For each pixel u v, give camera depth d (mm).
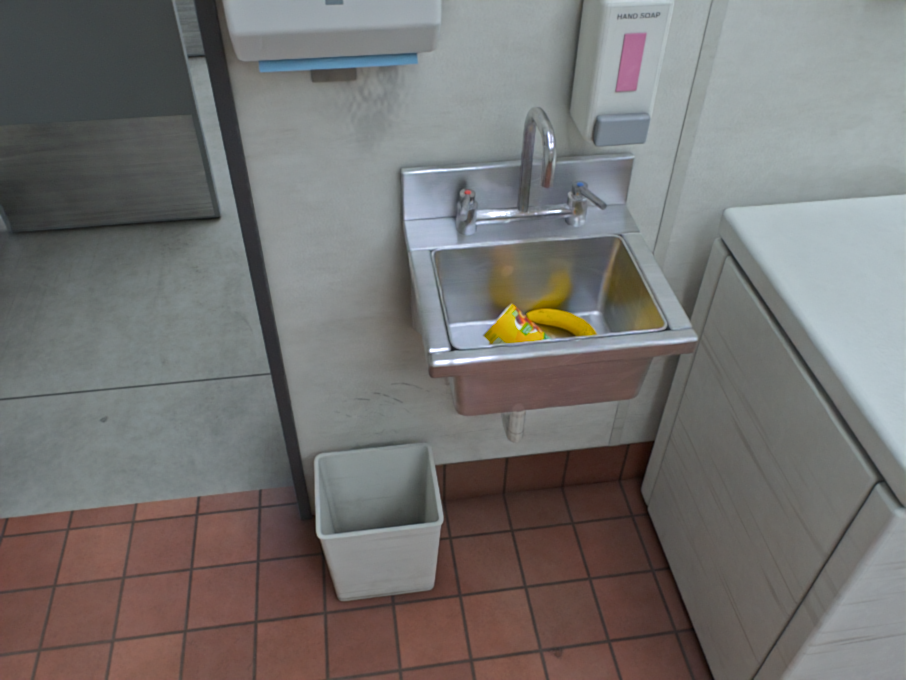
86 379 2375
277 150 1323
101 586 1879
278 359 1629
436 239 1390
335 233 1453
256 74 1230
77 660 1748
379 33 1088
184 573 1907
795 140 1462
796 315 1252
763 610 1449
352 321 1604
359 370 1702
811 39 1327
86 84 2574
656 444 1909
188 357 2448
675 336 1212
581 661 1759
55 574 1901
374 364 1696
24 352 2457
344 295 1555
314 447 1853
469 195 1355
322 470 1819
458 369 1178
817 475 1232
